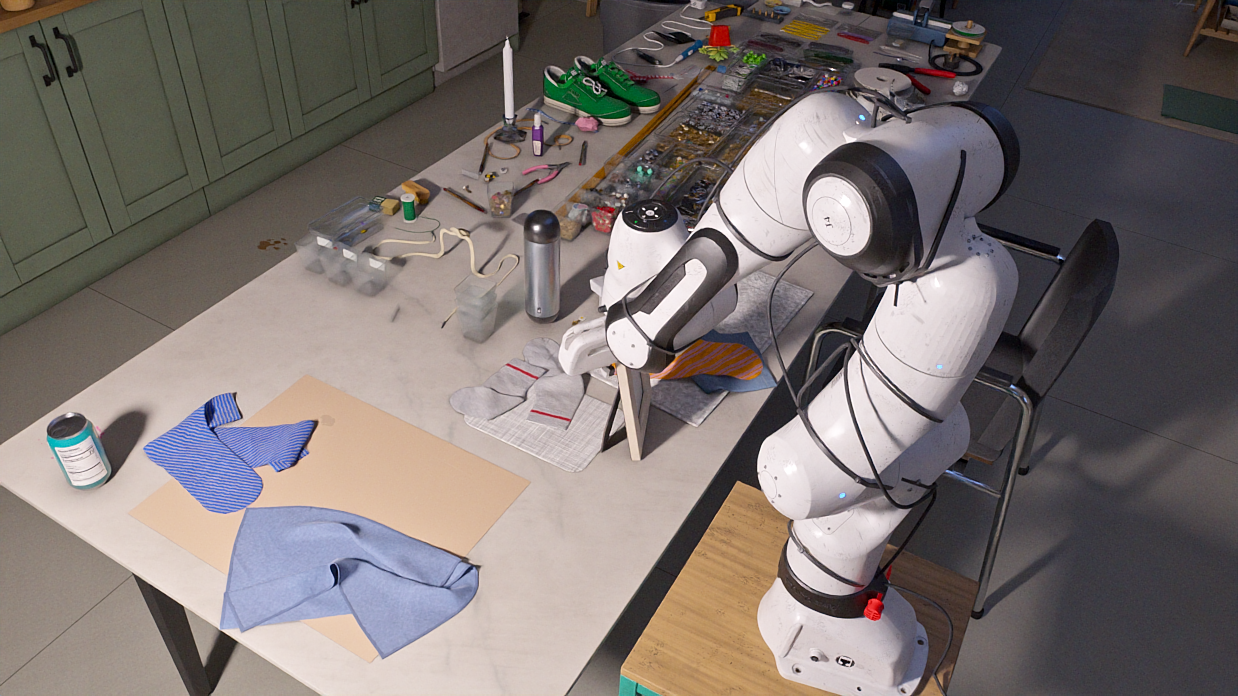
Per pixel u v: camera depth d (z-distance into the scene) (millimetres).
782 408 2722
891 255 756
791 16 3067
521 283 1847
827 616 1123
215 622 1229
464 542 1351
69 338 2816
